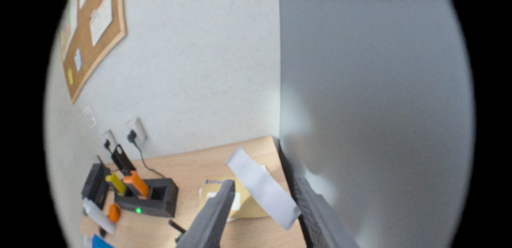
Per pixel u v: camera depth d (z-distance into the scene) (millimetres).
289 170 437
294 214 99
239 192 343
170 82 329
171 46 278
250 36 322
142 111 341
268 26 316
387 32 57
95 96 211
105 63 191
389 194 71
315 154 241
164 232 241
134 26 199
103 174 258
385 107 79
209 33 293
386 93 76
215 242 56
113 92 257
